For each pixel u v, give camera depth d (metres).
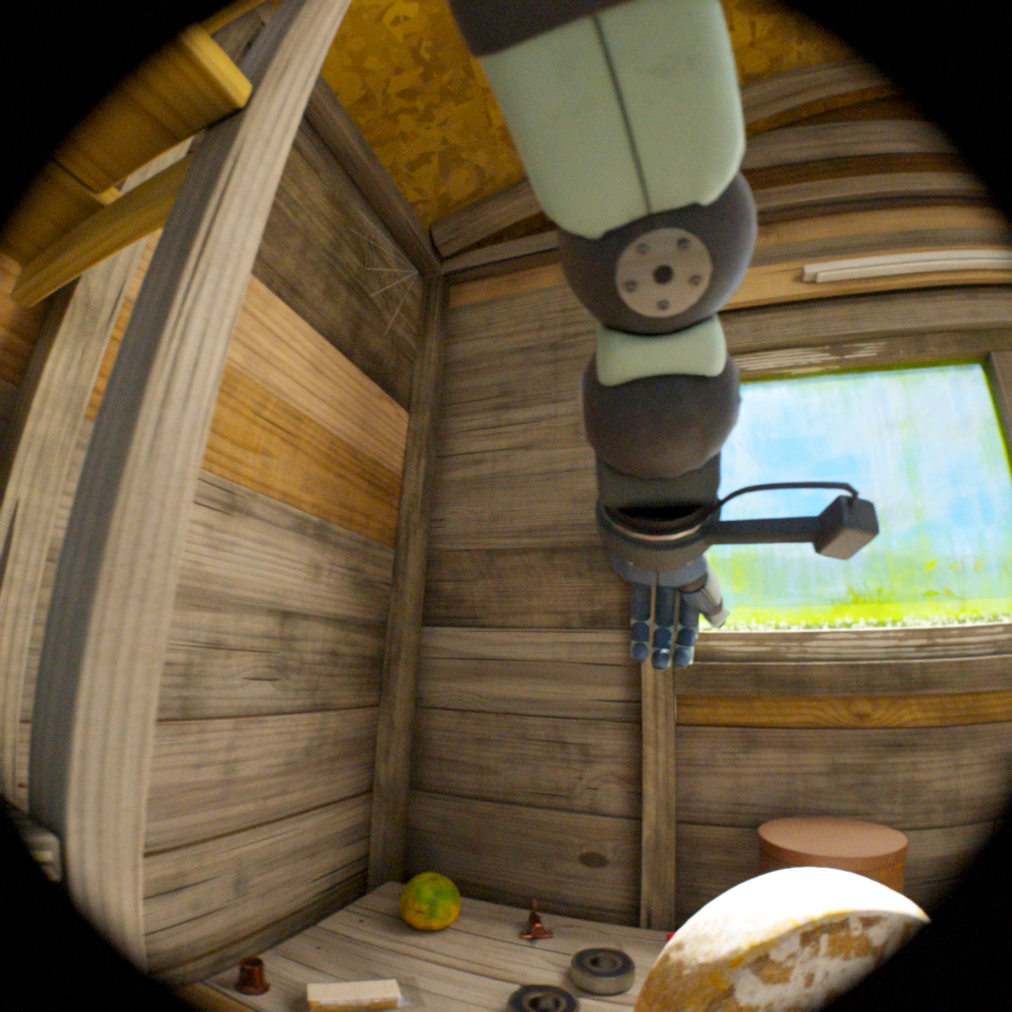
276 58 0.255
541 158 0.131
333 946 0.543
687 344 0.177
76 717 0.156
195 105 0.232
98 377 0.449
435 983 0.486
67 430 0.379
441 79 0.769
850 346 0.764
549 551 0.870
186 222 0.220
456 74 0.766
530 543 0.894
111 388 0.201
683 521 0.243
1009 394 0.657
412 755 0.857
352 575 0.813
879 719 0.641
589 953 0.529
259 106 0.246
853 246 0.828
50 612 0.175
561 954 0.558
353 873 0.754
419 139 0.858
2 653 0.319
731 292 0.166
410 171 0.911
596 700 0.782
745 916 0.261
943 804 0.579
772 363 0.803
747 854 0.647
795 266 0.807
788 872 0.290
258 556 0.634
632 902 0.682
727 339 0.817
